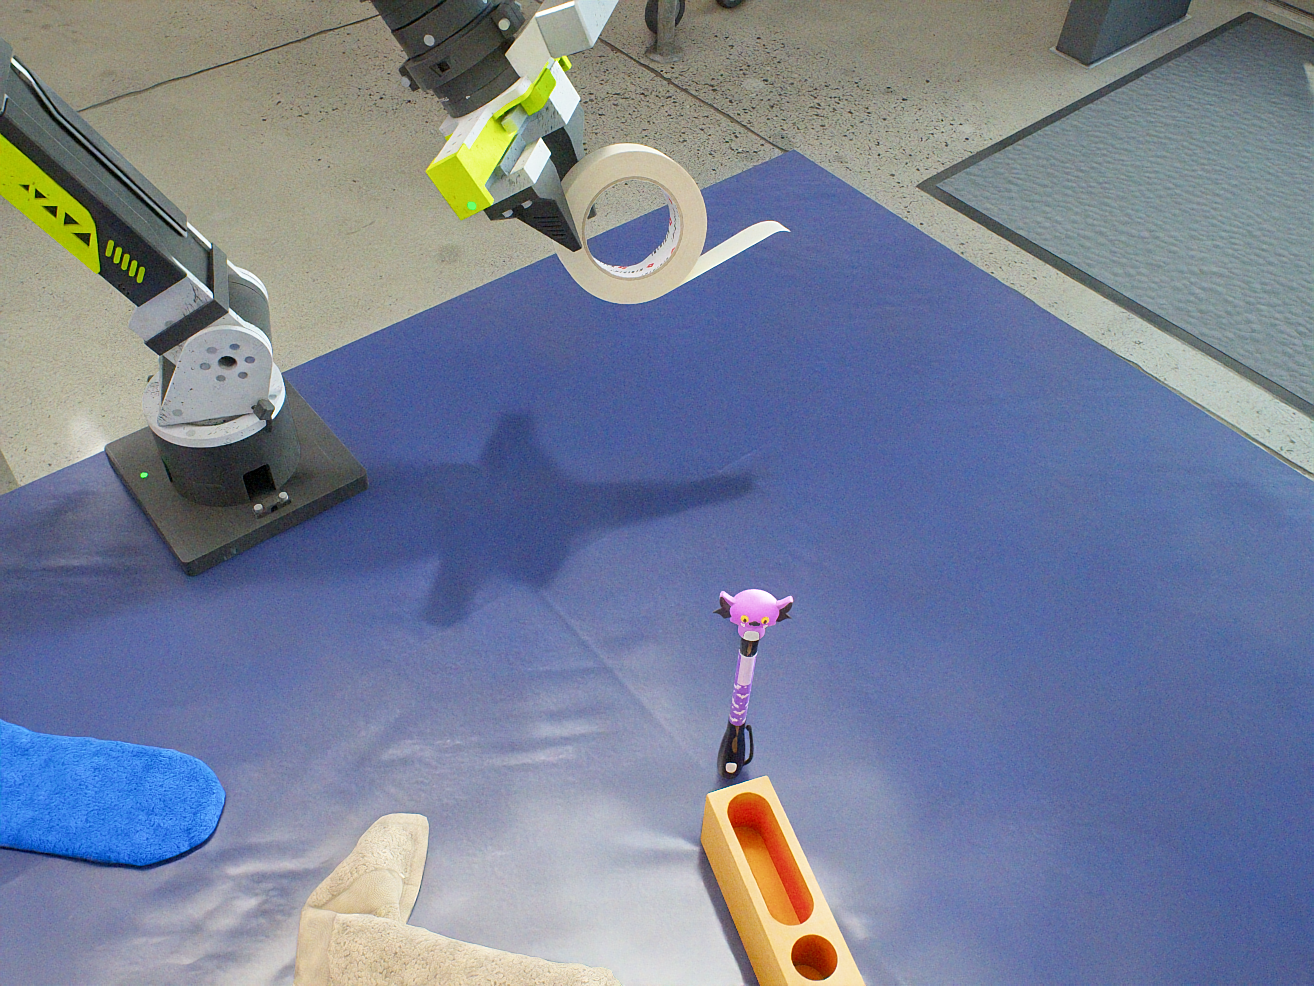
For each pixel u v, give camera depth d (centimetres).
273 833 70.1
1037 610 83.2
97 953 65.0
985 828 71.8
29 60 287.4
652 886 68.7
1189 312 235.4
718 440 93.5
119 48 292.8
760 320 103.7
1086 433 95.4
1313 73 303.6
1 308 224.9
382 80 286.6
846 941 66.9
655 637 80.5
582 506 88.3
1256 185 267.3
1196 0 331.1
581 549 85.5
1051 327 104.4
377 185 256.6
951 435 94.7
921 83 294.5
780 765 74.2
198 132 268.4
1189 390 220.6
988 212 256.6
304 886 68.0
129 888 67.5
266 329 78.7
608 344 100.8
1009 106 288.4
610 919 67.3
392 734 74.8
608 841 70.4
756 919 62.4
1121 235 252.4
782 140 274.5
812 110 284.0
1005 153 272.9
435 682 77.5
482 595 82.4
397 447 91.8
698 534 86.8
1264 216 259.1
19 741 72.7
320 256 239.1
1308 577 86.0
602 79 290.5
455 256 240.6
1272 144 279.5
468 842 70.1
